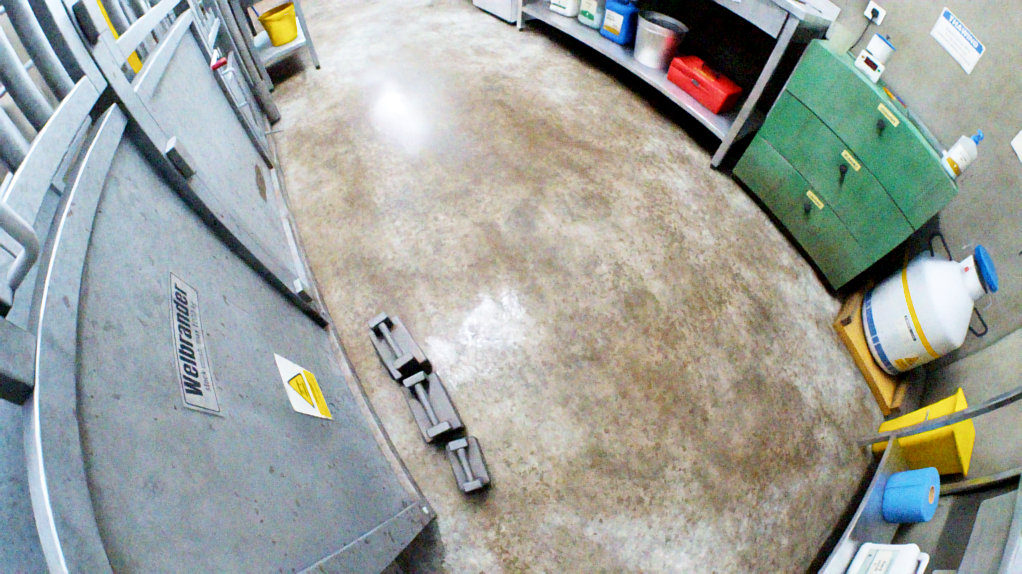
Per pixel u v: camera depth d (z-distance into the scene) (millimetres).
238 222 598
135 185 273
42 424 63
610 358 1030
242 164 839
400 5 2330
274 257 760
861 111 666
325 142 1450
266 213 922
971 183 474
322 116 1550
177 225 370
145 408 186
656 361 1026
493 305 1100
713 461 877
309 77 1767
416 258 1169
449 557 761
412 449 897
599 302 1112
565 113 1551
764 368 1009
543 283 1138
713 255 1211
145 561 95
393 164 1371
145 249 272
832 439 868
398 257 1170
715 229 1269
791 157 1043
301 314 835
